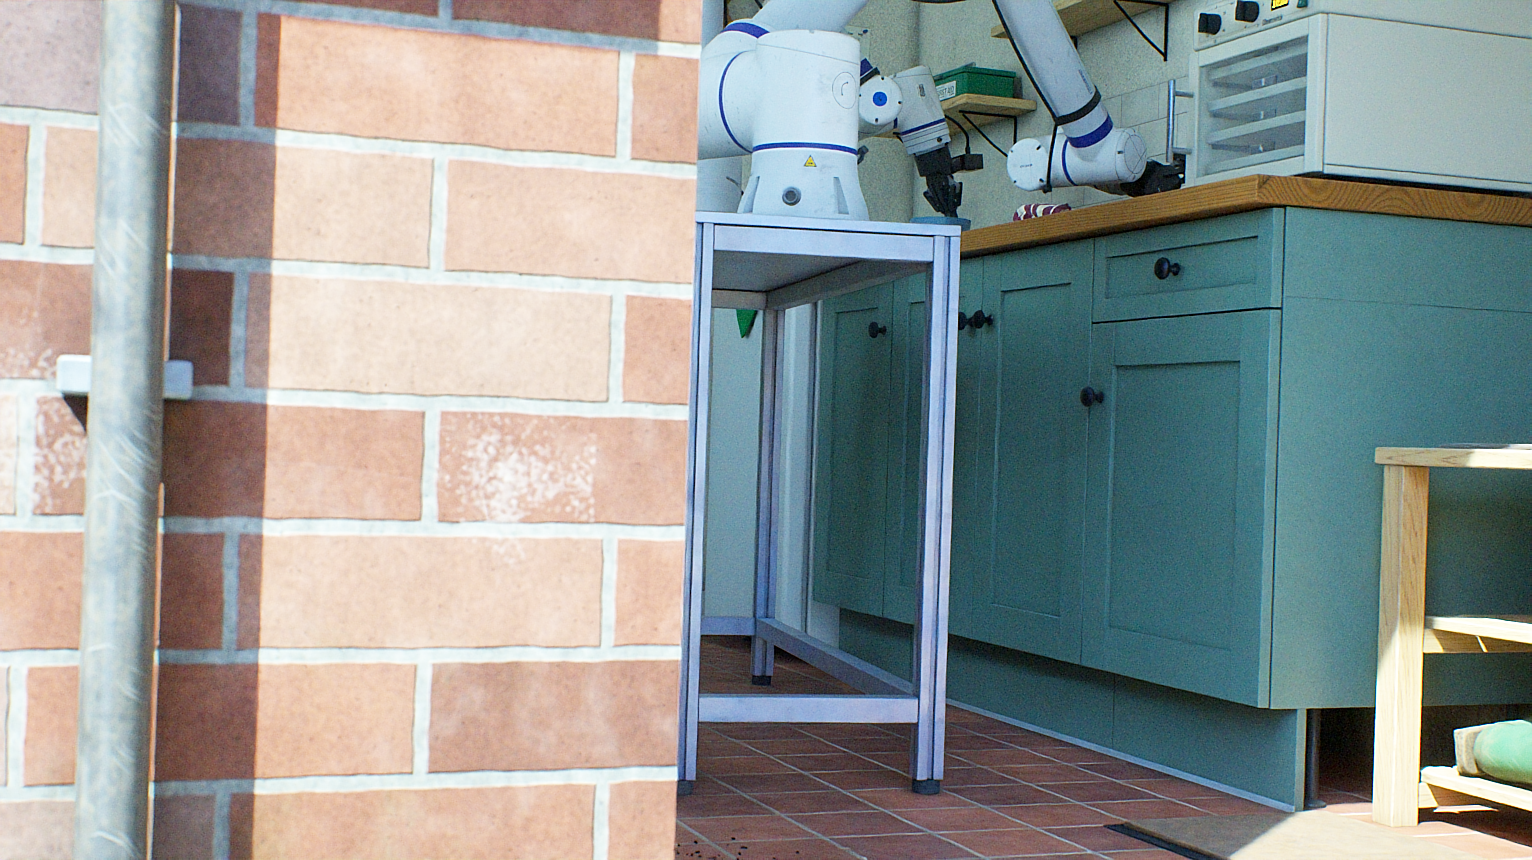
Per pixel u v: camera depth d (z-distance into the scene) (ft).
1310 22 9.220
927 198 13.629
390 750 3.776
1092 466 10.451
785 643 12.166
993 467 11.530
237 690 3.674
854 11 10.585
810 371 14.452
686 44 3.975
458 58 3.811
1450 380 9.339
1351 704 9.154
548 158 3.876
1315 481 9.073
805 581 14.452
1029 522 11.147
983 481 11.646
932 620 9.255
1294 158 9.306
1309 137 9.198
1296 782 9.050
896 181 17.064
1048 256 10.984
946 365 9.244
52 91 3.550
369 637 3.760
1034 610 11.058
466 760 3.829
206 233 3.647
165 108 3.441
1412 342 9.259
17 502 3.535
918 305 12.650
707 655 14.764
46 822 3.557
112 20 3.408
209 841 3.659
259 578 3.687
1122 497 10.203
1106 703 10.648
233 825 3.674
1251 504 9.076
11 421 3.530
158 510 3.476
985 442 11.638
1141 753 10.298
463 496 3.822
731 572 15.414
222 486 3.661
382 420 3.765
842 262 10.798
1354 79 9.225
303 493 3.714
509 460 3.854
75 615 3.572
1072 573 10.615
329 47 3.724
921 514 9.301
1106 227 10.163
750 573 15.006
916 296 12.623
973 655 12.165
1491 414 9.426
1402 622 8.801
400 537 3.779
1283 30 9.420
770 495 13.102
